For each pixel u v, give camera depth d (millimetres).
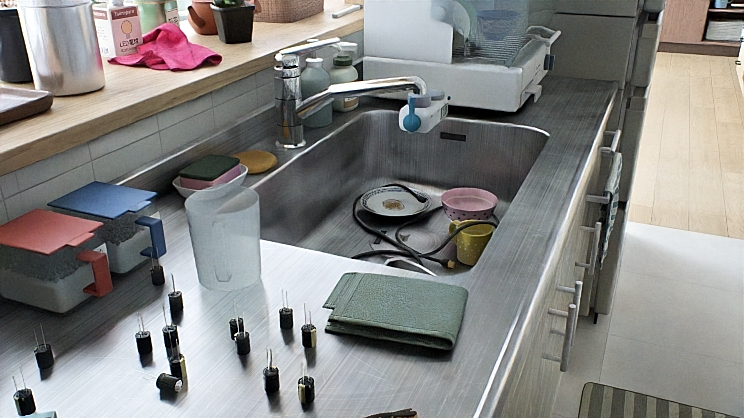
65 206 866
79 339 758
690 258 2659
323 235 1393
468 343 748
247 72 1278
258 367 711
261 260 920
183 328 776
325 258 925
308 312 805
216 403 661
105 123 967
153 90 1079
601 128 1443
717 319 2278
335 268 900
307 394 655
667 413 1859
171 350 739
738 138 3960
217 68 1217
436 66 1535
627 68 1892
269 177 1204
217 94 1244
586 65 1922
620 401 1902
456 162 1542
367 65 1601
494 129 1479
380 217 1479
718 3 5841
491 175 1519
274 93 1430
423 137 1553
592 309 2332
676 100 4696
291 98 1287
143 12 1374
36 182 904
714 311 2321
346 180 1507
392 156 1602
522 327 772
